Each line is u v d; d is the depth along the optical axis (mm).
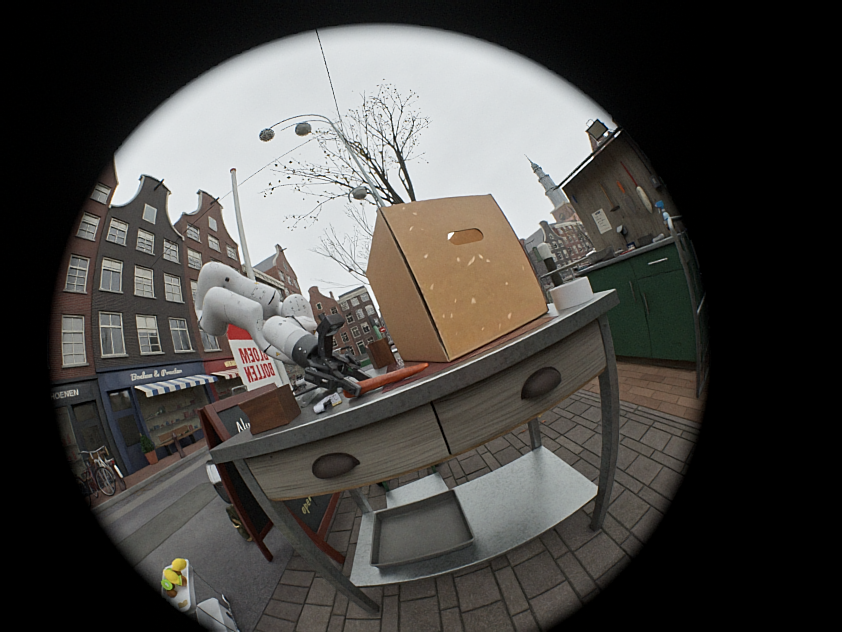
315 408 365
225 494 1341
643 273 640
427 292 354
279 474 363
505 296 377
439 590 424
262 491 371
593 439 718
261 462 366
